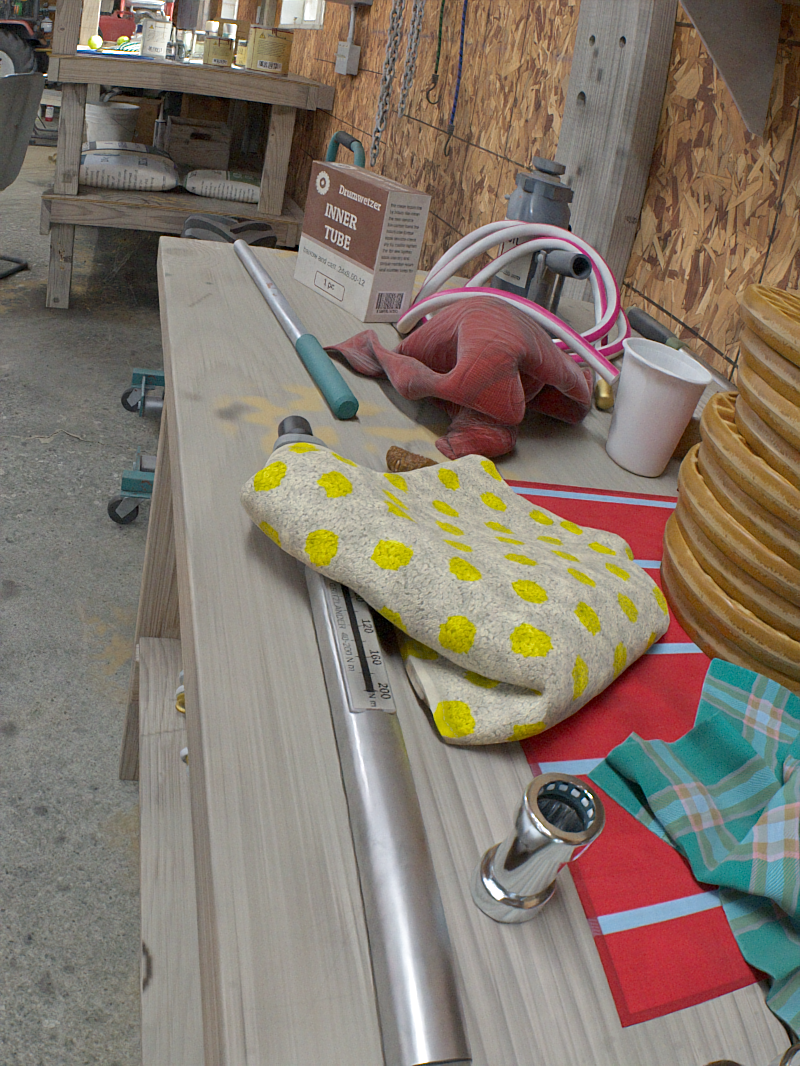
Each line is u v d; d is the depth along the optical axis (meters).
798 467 0.313
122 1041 0.941
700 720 0.332
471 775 0.307
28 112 3.386
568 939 0.236
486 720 0.312
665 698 0.348
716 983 0.208
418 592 0.341
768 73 0.671
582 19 1.018
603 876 0.259
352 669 0.326
